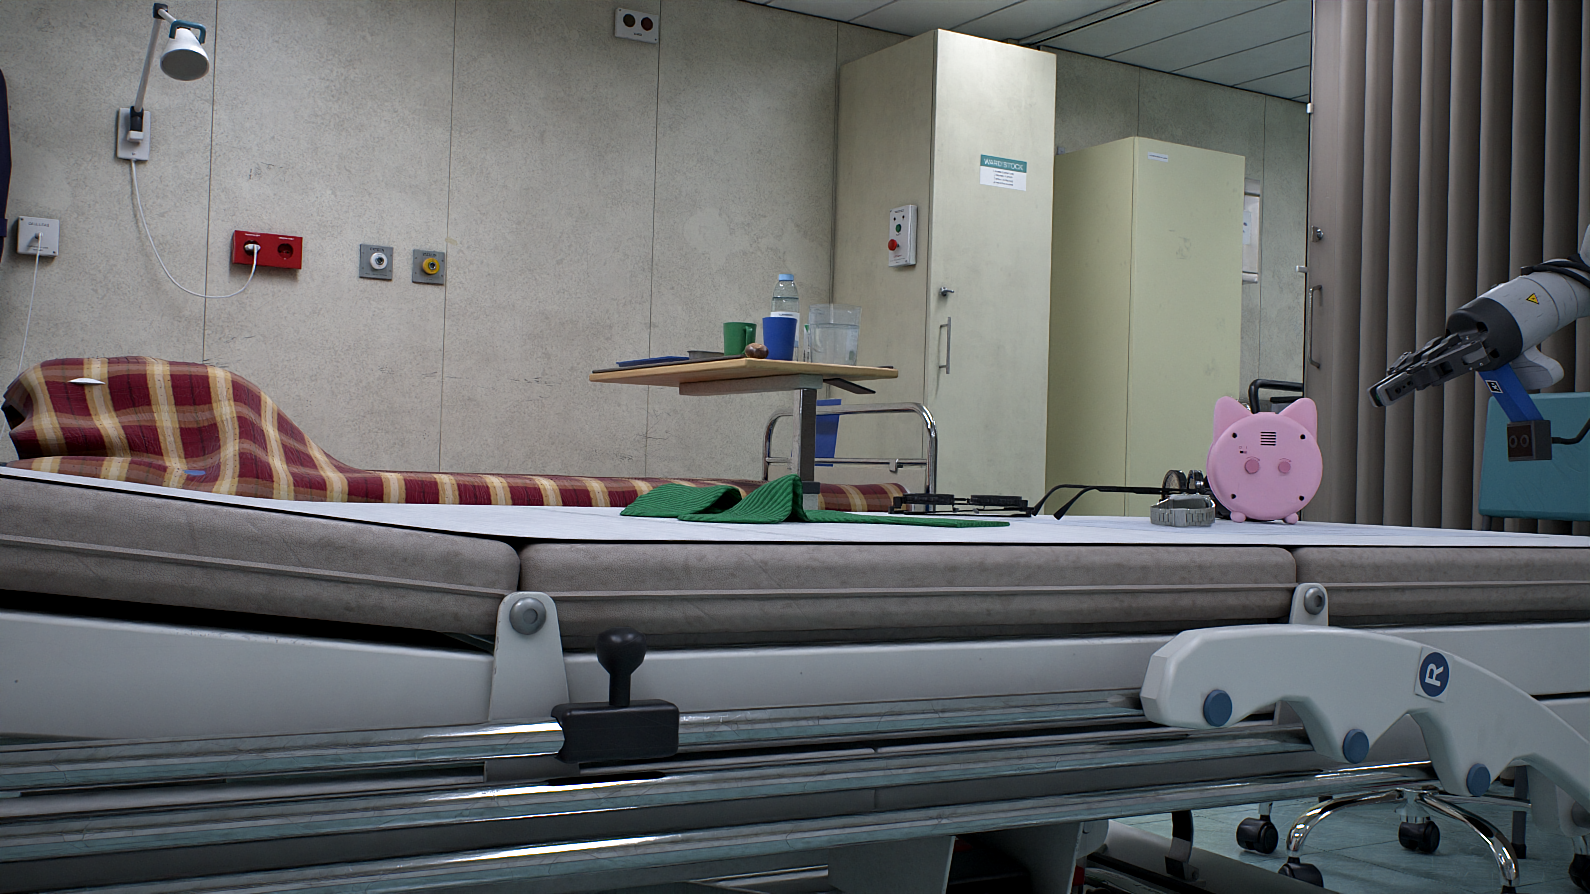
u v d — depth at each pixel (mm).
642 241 4415
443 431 4110
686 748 764
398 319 4048
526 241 4233
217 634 657
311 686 676
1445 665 958
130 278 3711
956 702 811
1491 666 1061
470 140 4151
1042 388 4516
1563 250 3250
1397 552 1025
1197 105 5317
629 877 971
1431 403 3511
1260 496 1529
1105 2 4497
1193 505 1358
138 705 641
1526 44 3327
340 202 3971
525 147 4232
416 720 698
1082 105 5046
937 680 837
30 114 3600
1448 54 3528
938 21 4733
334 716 680
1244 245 5251
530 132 4240
